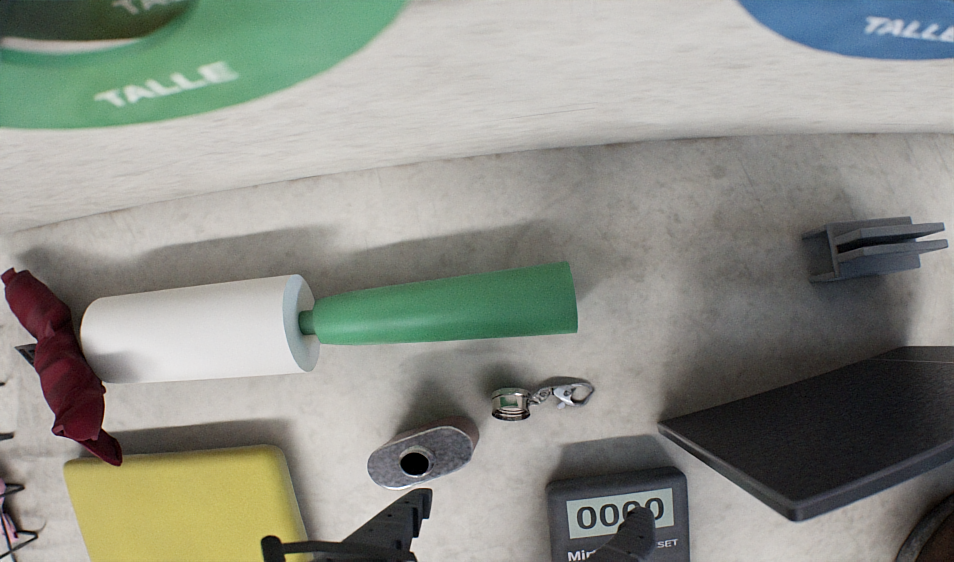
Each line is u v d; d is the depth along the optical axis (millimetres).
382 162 287
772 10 77
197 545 263
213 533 264
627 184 288
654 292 282
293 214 298
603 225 287
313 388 289
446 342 287
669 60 192
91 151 213
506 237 289
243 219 299
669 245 283
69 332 260
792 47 179
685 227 284
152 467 269
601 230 286
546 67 195
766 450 174
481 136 263
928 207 274
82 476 271
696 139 287
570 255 286
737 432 209
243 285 257
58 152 206
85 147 207
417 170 295
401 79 195
